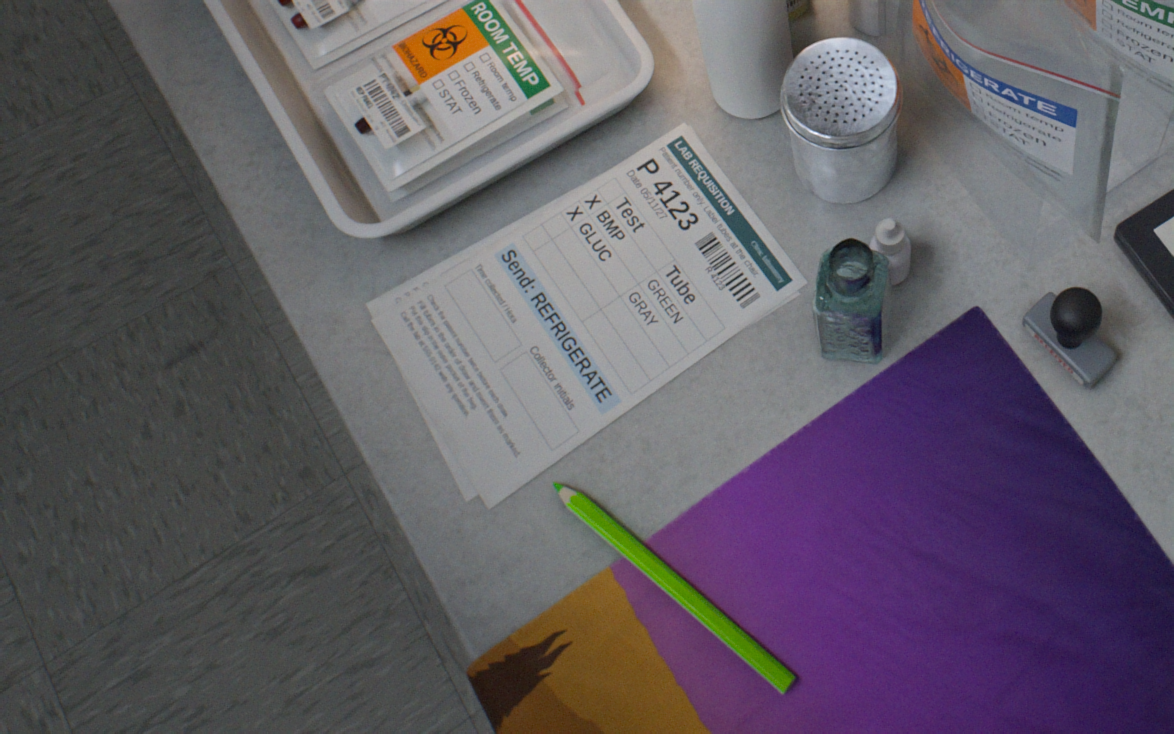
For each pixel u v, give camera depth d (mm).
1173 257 957
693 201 976
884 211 981
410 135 951
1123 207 991
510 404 906
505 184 977
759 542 873
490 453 891
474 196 971
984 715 835
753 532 876
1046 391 927
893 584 866
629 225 966
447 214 964
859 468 897
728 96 982
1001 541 880
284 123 952
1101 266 970
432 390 908
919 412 915
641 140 997
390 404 903
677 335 931
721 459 896
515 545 867
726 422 907
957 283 959
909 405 917
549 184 978
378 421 898
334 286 937
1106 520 890
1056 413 920
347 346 919
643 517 878
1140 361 940
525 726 820
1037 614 862
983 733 831
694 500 884
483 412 903
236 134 985
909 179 993
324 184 933
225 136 984
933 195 988
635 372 919
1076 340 888
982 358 934
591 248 957
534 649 839
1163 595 871
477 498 879
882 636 852
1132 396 928
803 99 907
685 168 988
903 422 912
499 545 867
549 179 980
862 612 857
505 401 906
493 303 936
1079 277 965
